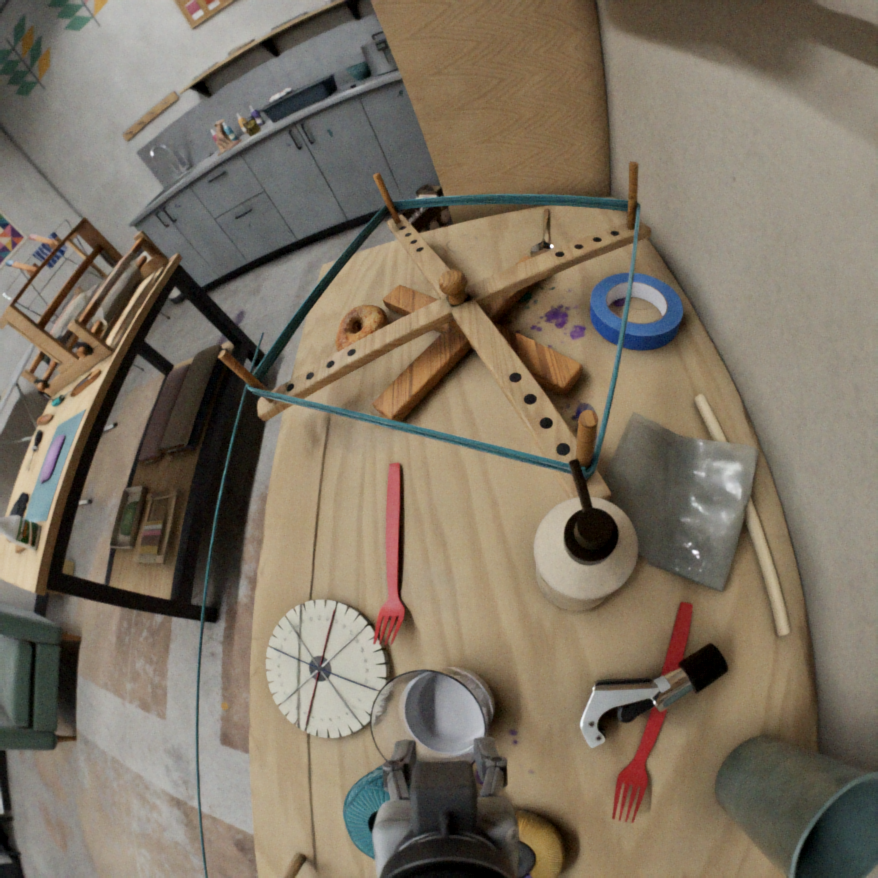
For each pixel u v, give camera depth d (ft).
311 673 1.110
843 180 0.387
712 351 1.236
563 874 0.627
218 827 2.773
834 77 0.250
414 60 1.258
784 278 0.728
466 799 0.305
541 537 0.753
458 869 0.232
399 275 1.980
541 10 0.985
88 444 2.875
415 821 0.295
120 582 4.109
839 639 0.594
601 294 1.406
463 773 0.347
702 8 0.443
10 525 1.995
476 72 1.319
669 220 1.324
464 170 1.853
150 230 6.476
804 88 0.343
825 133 0.366
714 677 0.714
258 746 1.050
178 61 4.237
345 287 2.087
